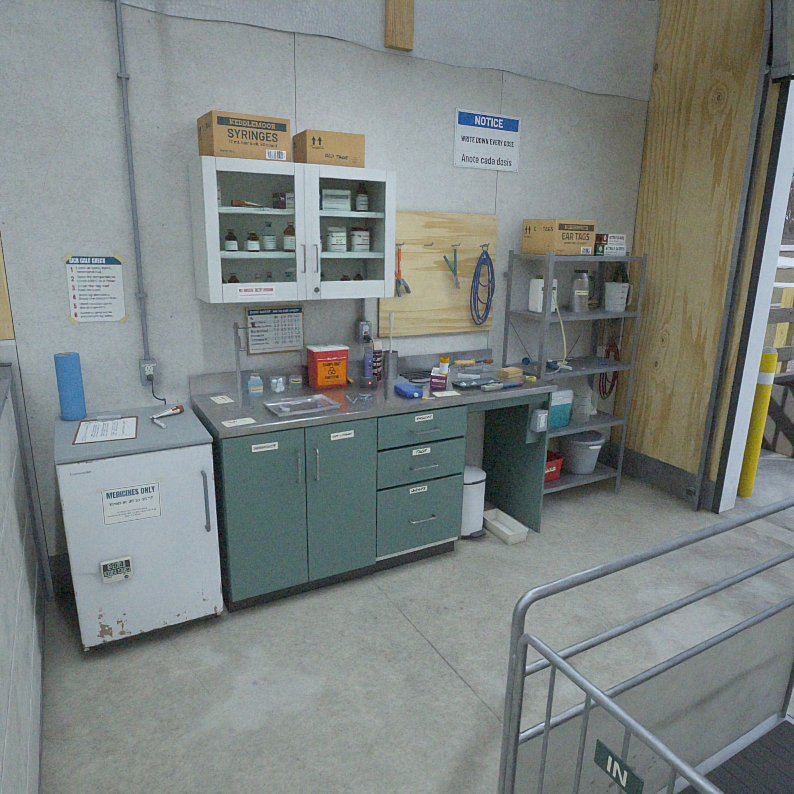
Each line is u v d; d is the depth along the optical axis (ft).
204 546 8.058
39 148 7.744
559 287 12.776
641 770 5.416
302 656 7.966
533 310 11.671
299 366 10.234
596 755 3.413
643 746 5.323
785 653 6.377
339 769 6.267
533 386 10.529
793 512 12.540
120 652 7.938
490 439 12.462
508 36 10.655
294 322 10.020
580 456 12.791
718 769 6.047
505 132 11.172
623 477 14.257
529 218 11.946
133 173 8.265
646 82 12.588
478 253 11.465
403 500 9.602
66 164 7.935
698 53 11.659
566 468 13.083
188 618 8.191
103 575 7.417
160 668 7.668
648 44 12.340
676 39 12.029
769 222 10.955
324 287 9.124
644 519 12.116
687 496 13.033
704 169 11.848
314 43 9.127
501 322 12.225
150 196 8.530
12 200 7.735
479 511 11.154
